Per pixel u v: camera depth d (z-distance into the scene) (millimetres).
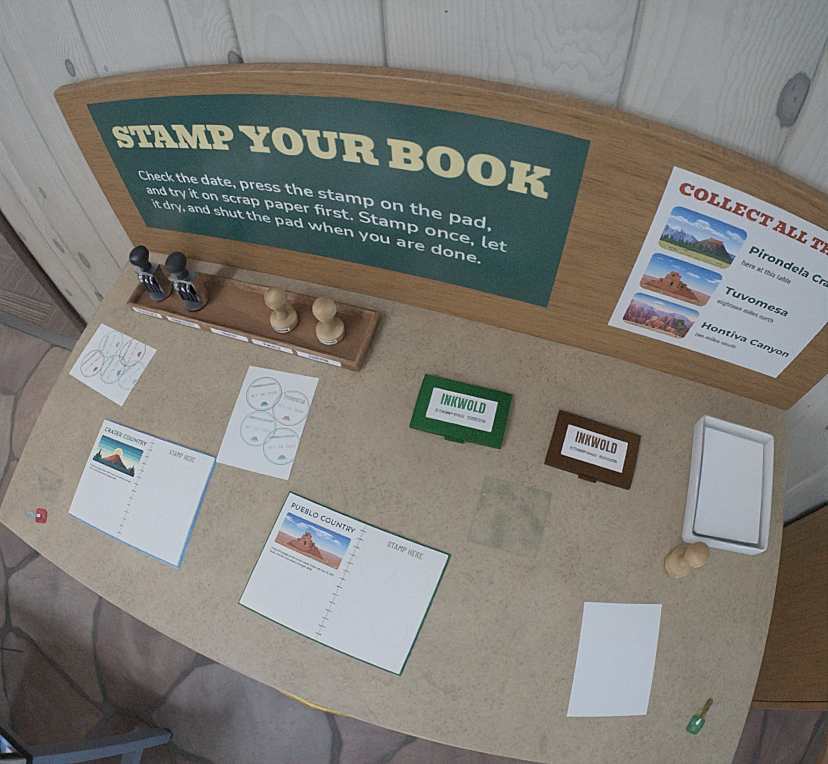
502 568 566
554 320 660
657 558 557
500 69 413
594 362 684
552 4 335
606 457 609
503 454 630
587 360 686
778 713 1076
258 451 640
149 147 578
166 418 667
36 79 521
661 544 565
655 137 383
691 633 508
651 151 397
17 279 2047
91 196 770
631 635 515
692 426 634
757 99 327
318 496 613
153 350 718
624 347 657
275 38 436
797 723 1037
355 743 1179
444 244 602
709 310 537
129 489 614
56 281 1159
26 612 1315
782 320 497
